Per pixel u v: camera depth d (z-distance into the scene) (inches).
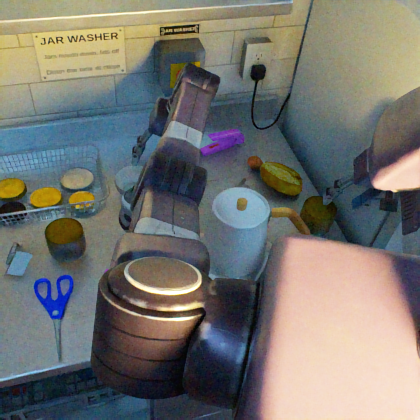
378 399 12.48
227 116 57.42
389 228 43.37
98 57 47.75
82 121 52.14
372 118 42.64
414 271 15.21
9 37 43.93
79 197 48.26
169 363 15.50
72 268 43.71
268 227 48.62
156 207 23.23
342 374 12.84
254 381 12.88
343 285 14.66
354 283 14.74
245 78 53.19
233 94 56.15
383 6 38.61
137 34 47.21
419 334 13.72
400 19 37.05
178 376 15.86
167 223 22.06
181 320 15.04
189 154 30.53
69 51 46.44
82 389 59.63
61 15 34.05
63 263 43.98
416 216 30.63
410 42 36.49
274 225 48.85
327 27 46.76
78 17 34.30
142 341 15.12
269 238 47.73
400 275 15.07
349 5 42.81
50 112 51.05
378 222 44.64
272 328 13.66
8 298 41.29
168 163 27.74
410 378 12.92
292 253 15.31
